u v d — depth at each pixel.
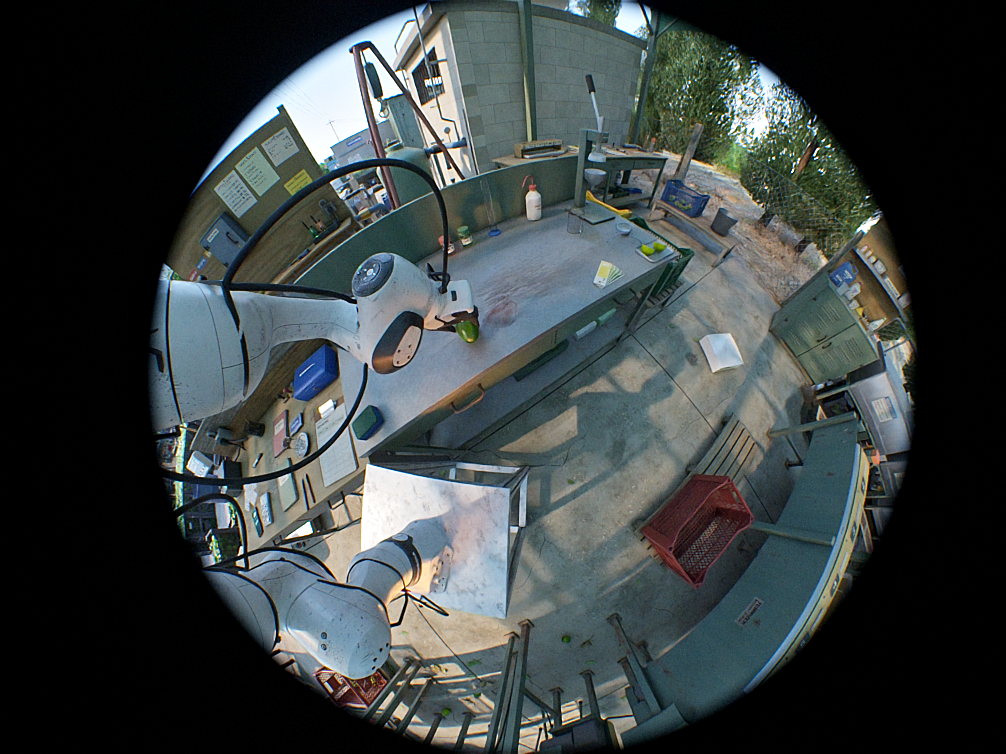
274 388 0.609
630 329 1.524
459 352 0.566
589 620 0.774
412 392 0.526
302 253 0.900
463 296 0.344
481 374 0.550
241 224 0.461
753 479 1.005
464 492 0.466
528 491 1.147
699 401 1.290
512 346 0.564
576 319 0.692
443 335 0.593
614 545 0.978
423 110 1.343
